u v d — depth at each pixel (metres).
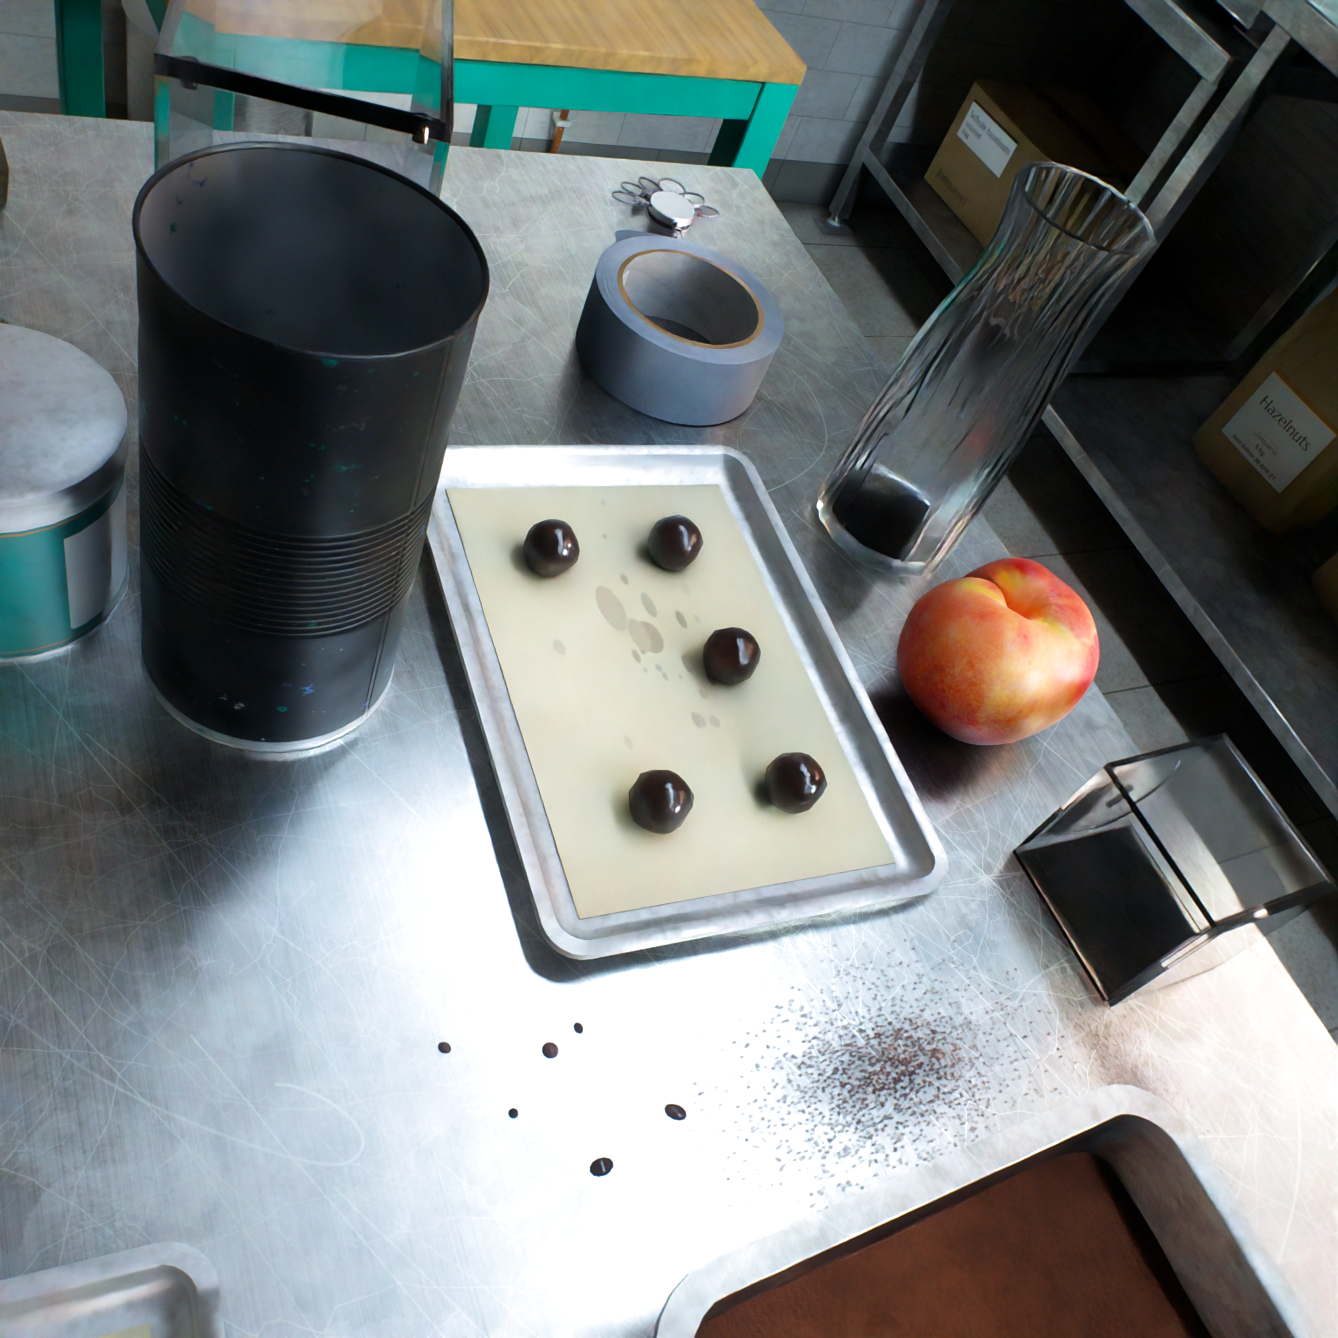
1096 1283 0.422
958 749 0.599
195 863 0.445
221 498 0.378
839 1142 0.457
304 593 0.411
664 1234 0.418
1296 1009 0.565
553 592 0.573
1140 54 2.618
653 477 0.644
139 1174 0.380
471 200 0.752
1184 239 2.644
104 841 0.440
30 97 1.964
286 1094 0.407
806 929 0.509
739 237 0.823
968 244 2.433
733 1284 0.351
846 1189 0.447
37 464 0.418
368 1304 0.378
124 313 0.602
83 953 0.414
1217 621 1.929
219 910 0.437
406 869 0.469
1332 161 2.340
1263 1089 0.532
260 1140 0.396
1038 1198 0.433
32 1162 0.373
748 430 0.700
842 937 0.512
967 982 0.518
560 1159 0.422
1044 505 2.325
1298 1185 0.508
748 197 0.859
